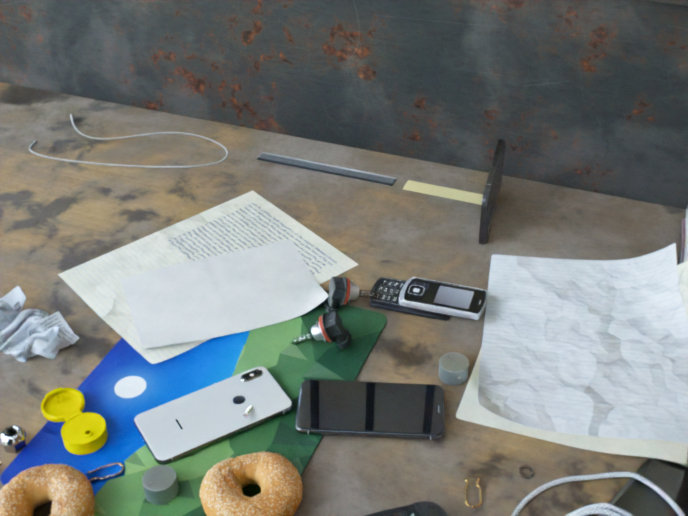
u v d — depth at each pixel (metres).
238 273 1.126
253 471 0.858
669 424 0.921
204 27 1.568
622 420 0.928
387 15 1.433
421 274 1.124
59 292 1.107
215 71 1.608
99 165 1.337
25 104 1.490
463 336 1.034
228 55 1.581
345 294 1.045
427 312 1.055
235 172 1.316
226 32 1.557
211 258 1.152
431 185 1.281
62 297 1.100
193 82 1.638
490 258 1.147
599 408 0.942
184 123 1.432
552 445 0.906
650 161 1.403
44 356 1.013
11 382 0.988
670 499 0.828
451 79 1.452
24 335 1.040
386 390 0.955
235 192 1.275
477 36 1.398
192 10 1.559
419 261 1.145
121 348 1.024
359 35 1.469
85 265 1.148
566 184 1.476
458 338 1.032
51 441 0.917
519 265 1.133
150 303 1.083
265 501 0.821
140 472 0.885
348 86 1.527
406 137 1.538
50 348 1.013
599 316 1.055
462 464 0.889
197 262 1.144
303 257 1.154
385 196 1.261
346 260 1.148
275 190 1.277
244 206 1.246
